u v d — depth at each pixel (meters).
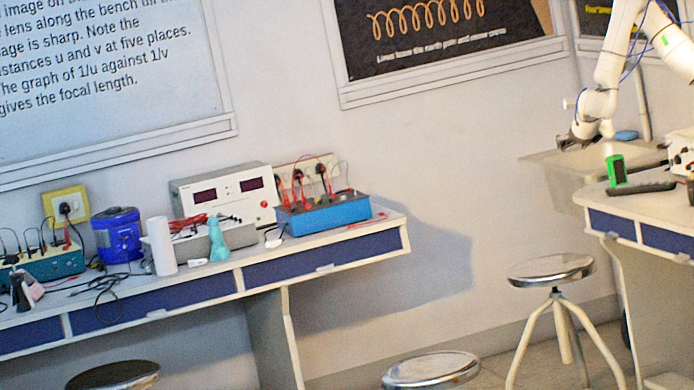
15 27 6.021
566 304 5.831
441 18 6.493
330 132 6.419
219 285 5.738
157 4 6.162
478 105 6.585
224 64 6.266
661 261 5.708
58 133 6.110
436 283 6.620
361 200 5.907
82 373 5.656
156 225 5.659
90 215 6.113
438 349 6.655
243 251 5.829
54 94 6.089
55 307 5.561
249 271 5.764
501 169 6.645
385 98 6.454
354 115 6.439
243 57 6.285
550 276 5.716
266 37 6.302
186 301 5.710
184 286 5.702
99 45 6.117
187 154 6.265
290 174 6.349
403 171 6.525
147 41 6.167
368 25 6.409
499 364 6.593
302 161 6.361
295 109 6.367
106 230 5.991
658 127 6.207
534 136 6.670
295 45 6.338
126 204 6.219
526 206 6.695
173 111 6.226
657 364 5.750
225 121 6.288
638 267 5.685
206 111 6.262
